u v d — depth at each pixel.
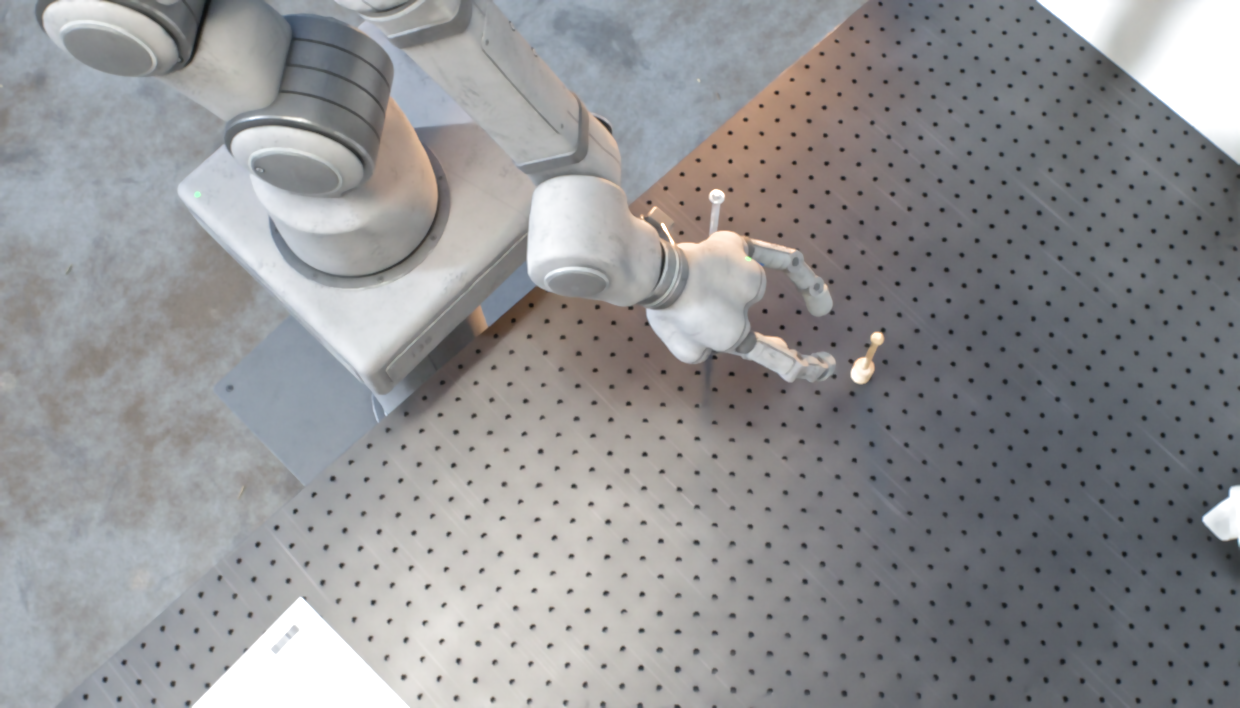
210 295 2.123
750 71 2.238
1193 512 1.237
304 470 1.703
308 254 1.100
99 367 2.085
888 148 1.382
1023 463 1.259
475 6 0.840
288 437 1.719
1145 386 1.282
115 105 2.256
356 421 1.724
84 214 2.183
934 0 1.445
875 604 1.217
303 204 1.041
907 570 1.227
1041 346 1.300
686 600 1.223
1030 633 1.202
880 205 1.359
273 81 0.915
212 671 1.213
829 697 1.188
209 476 2.016
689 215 1.361
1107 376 1.287
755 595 1.223
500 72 0.874
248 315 2.108
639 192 2.163
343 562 1.245
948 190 1.363
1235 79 1.280
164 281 2.134
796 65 1.421
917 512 1.246
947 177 1.368
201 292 2.125
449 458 1.278
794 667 1.199
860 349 1.305
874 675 1.194
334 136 0.937
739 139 1.391
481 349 1.317
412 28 0.825
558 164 0.986
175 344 2.095
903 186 1.366
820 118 1.397
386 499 1.266
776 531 1.243
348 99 0.944
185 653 1.219
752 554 1.237
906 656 1.199
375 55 0.972
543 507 1.258
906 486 1.255
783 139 1.389
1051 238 1.340
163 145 2.224
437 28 0.822
